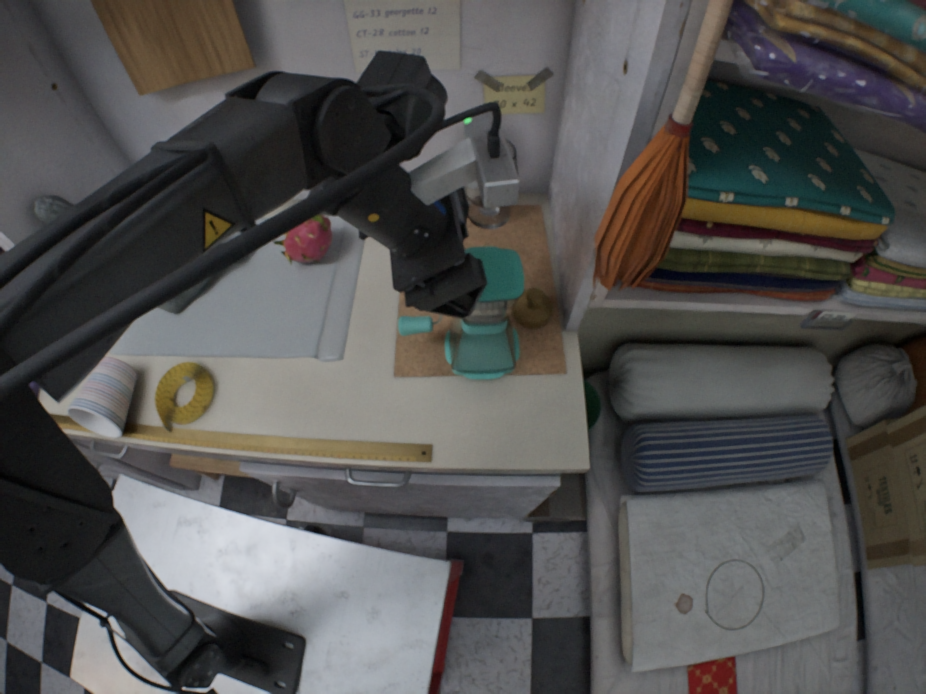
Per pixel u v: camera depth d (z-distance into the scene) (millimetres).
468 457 533
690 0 210
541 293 582
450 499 846
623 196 325
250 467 721
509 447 536
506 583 1130
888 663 761
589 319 1130
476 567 1157
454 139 651
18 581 1104
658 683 887
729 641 866
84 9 387
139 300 89
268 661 383
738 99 446
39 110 432
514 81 550
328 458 541
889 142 498
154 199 151
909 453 842
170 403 574
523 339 603
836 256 437
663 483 1027
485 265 453
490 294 436
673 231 349
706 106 433
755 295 530
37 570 130
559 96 568
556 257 673
